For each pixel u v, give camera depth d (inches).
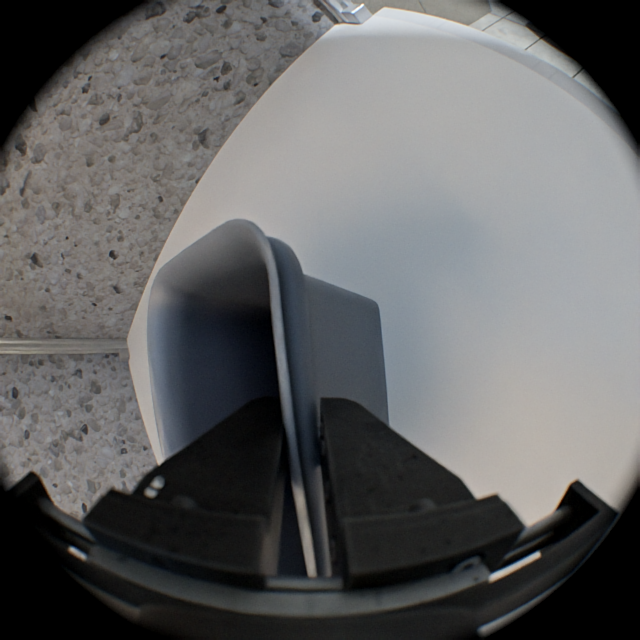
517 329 6.07
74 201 11.41
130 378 24.14
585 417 4.57
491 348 6.50
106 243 15.58
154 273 20.15
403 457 2.71
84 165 10.16
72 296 16.71
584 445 4.43
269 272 3.57
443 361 7.31
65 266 14.32
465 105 6.55
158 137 11.98
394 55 7.94
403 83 7.84
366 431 3.32
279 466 2.80
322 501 3.81
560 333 5.30
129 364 24.85
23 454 10.54
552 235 5.39
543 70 4.42
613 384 4.10
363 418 3.69
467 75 6.28
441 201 7.36
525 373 5.86
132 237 16.73
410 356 7.91
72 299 16.91
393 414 8.13
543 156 5.25
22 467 9.76
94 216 13.30
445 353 7.28
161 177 14.41
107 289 18.85
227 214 13.78
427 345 7.61
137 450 20.07
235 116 13.54
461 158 6.88
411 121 7.79
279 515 2.55
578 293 4.97
